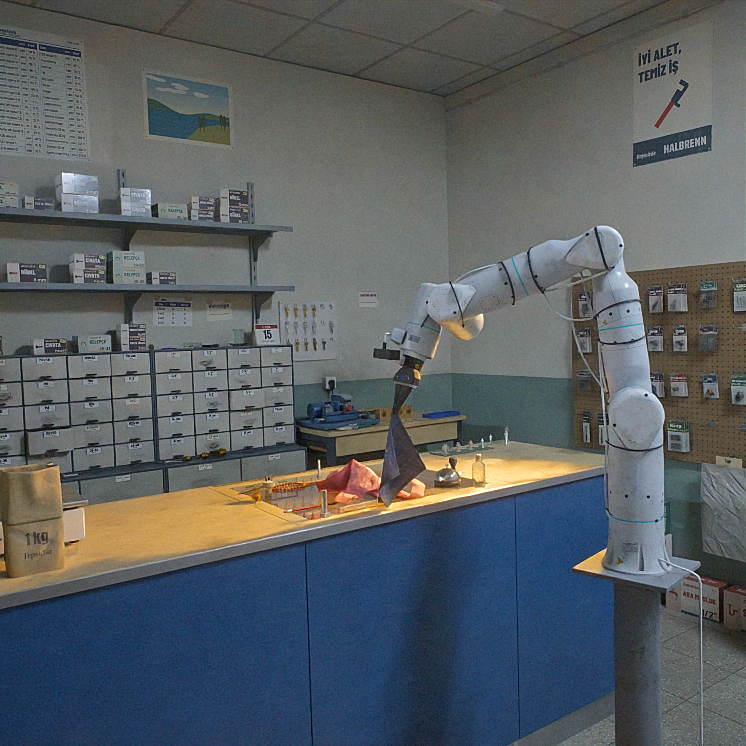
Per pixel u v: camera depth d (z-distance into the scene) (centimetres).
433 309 175.8
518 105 426.9
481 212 457.2
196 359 360.6
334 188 431.0
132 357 341.9
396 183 458.0
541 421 426.0
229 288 365.2
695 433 344.2
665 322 353.8
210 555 162.2
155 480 338.4
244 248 398.0
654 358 359.9
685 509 353.3
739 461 322.9
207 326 386.7
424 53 403.4
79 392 328.5
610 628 251.2
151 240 367.8
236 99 392.8
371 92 444.8
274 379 386.4
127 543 169.1
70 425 326.8
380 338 454.0
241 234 393.7
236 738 168.7
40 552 148.7
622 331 169.4
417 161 467.4
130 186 360.9
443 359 485.1
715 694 268.4
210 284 387.0
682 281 345.3
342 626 185.3
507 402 447.9
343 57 405.6
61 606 145.2
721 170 329.2
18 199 331.5
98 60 350.3
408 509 195.2
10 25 327.6
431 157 474.2
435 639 204.0
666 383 355.2
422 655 201.3
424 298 190.2
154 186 368.0
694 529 350.0
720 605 331.1
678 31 342.3
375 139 447.5
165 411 352.1
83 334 349.8
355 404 444.2
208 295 386.5
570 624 238.5
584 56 385.5
